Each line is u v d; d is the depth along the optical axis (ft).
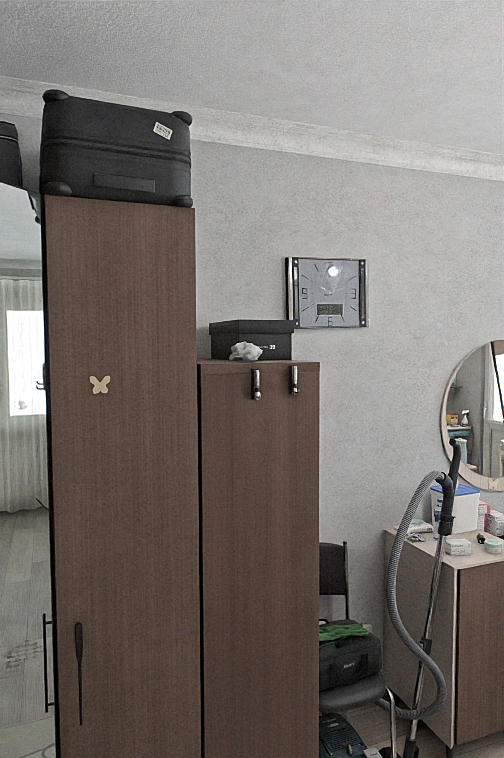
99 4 4.837
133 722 5.371
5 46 5.510
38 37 5.351
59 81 6.246
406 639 6.712
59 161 4.724
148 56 5.714
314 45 5.518
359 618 8.706
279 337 6.517
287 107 6.961
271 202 7.760
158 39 5.396
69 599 5.082
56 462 4.971
